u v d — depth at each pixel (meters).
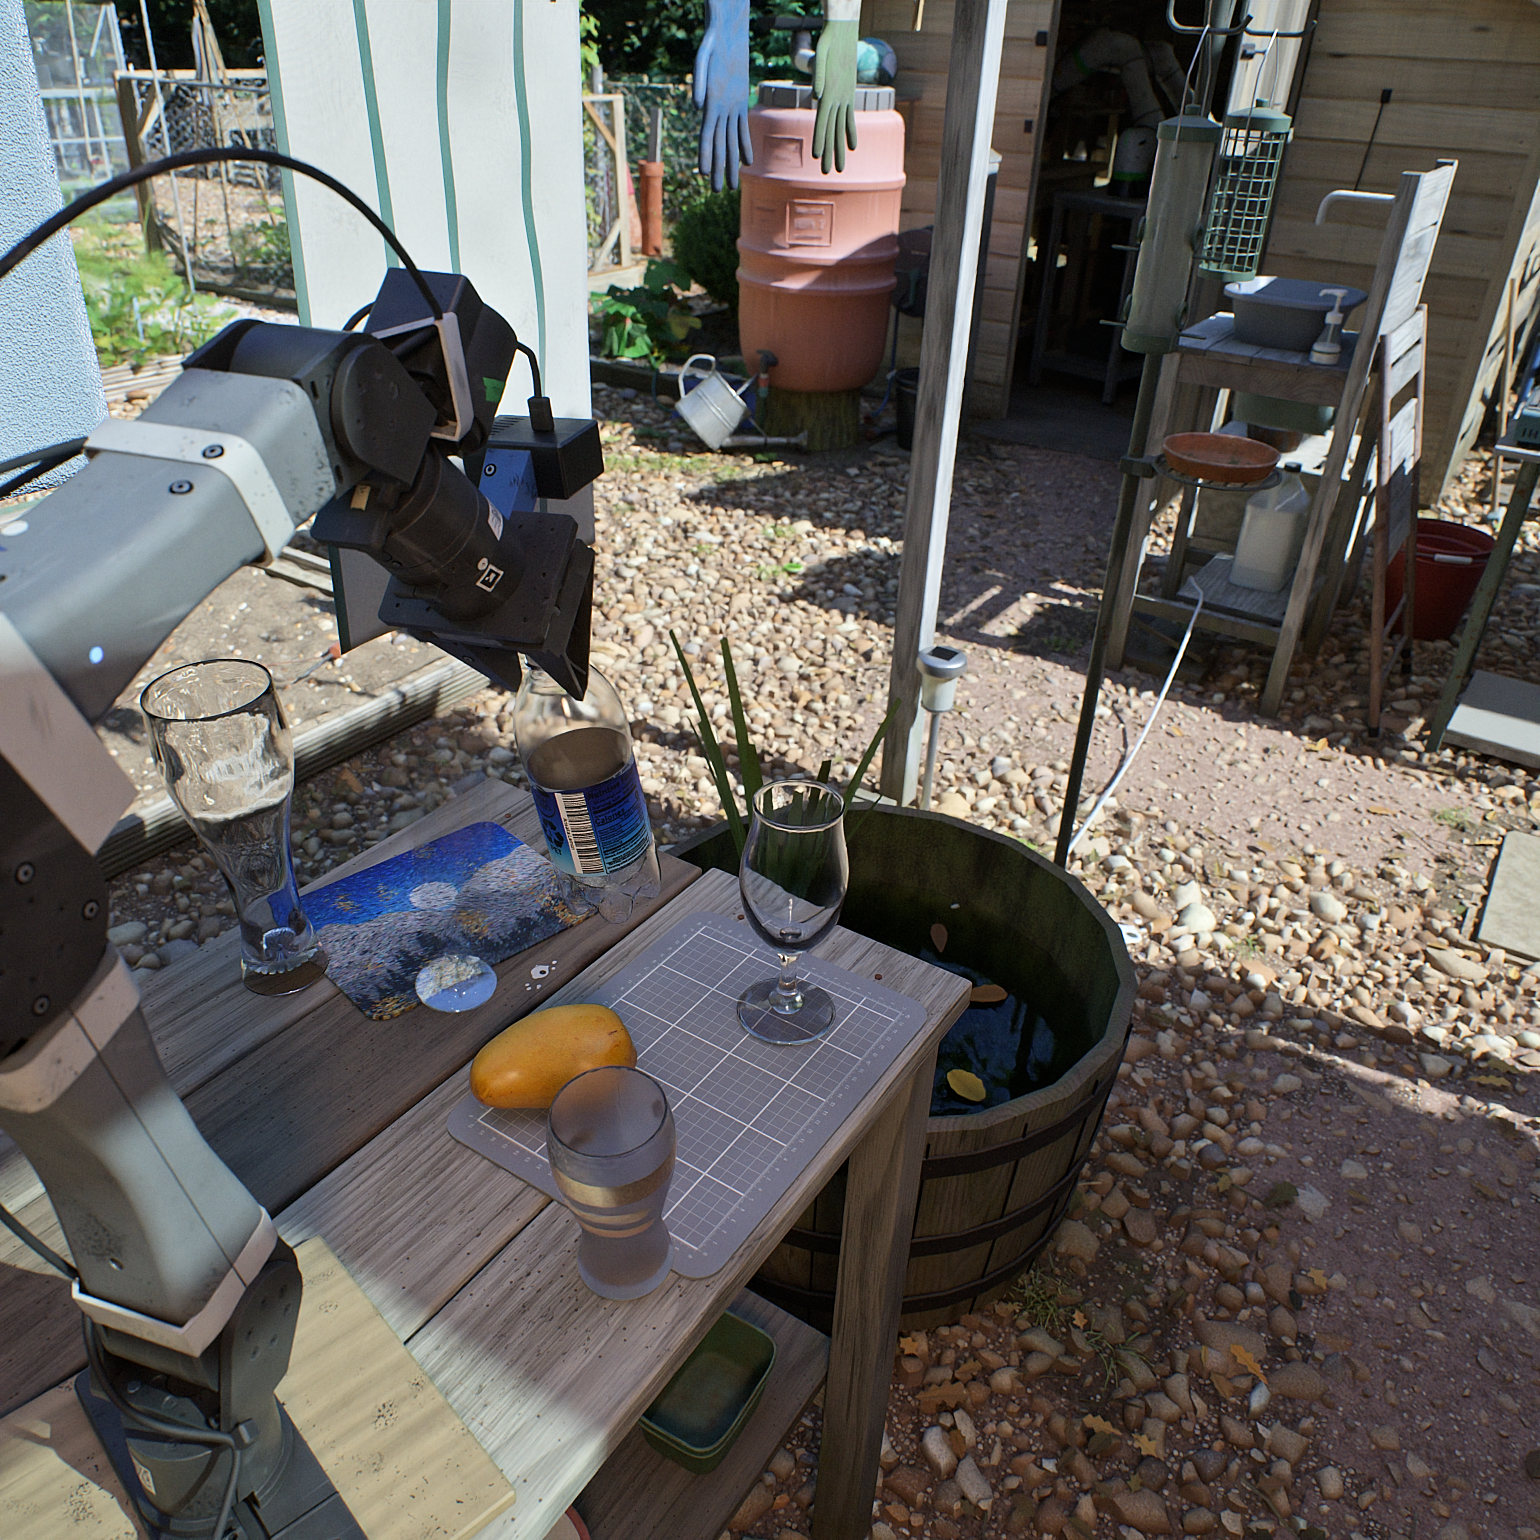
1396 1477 1.447
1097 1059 1.459
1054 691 3.138
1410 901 2.452
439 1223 0.784
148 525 0.438
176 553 0.445
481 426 0.630
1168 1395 1.534
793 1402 1.206
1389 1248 1.726
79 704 0.416
